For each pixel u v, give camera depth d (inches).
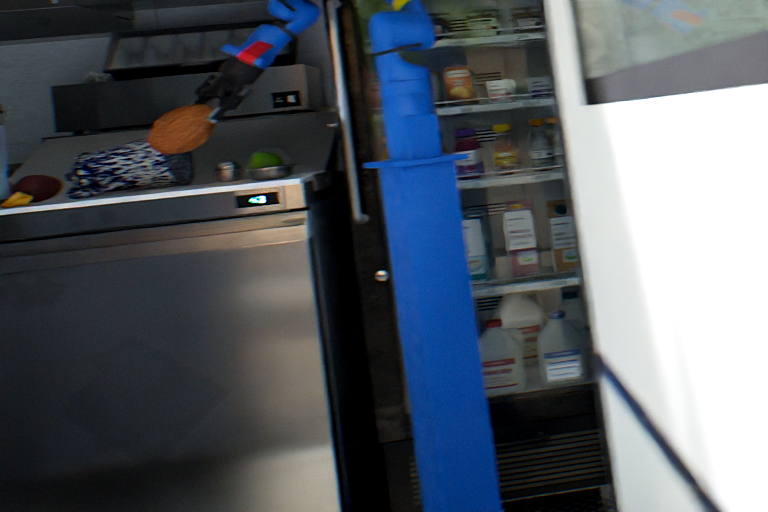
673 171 21.70
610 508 82.68
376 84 88.66
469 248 88.88
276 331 71.61
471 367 64.58
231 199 71.71
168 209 71.03
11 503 68.00
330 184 82.10
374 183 83.02
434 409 62.59
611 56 31.34
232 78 76.18
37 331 69.38
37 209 69.85
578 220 36.81
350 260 87.18
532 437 83.79
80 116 93.37
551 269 106.00
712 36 40.64
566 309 100.12
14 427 68.53
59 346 69.48
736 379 18.99
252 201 71.81
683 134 20.46
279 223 73.78
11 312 69.28
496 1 108.26
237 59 76.06
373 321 81.79
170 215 71.00
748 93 16.12
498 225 105.43
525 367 96.82
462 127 106.00
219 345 70.97
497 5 108.23
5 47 103.44
